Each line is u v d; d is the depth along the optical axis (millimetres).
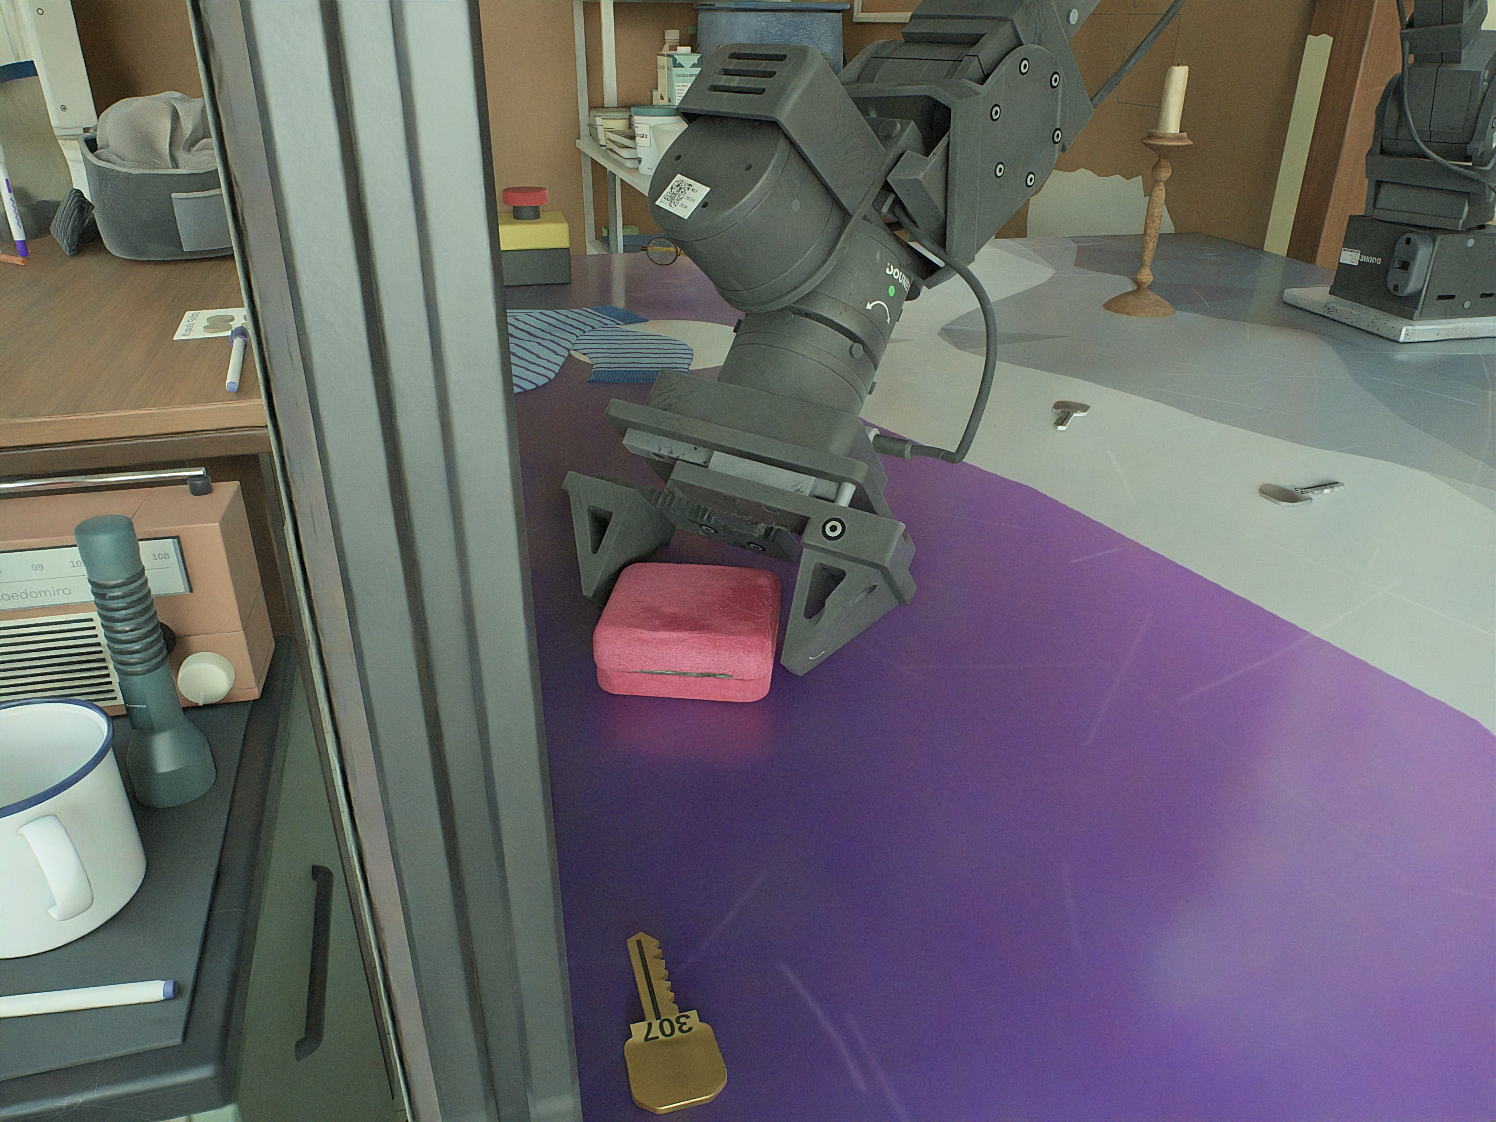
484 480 114
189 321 913
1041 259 1103
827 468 368
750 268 377
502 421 111
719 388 397
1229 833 320
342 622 160
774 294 389
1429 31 744
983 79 408
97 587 499
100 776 463
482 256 104
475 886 142
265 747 600
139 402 722
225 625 605
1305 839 317
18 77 1268
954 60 407
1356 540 504
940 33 418
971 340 817
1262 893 297
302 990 594
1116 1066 247
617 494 419
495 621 121
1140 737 363
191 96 2672
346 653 161
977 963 275
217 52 112
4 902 442
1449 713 377
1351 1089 242
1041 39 413
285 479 127
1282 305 933
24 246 1159
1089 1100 239
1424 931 285
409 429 114
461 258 103
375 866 170
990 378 395
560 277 976
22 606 572
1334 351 801
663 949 278
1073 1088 242
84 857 458
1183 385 720
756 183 353
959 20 417
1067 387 713
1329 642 420
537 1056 152
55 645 585
